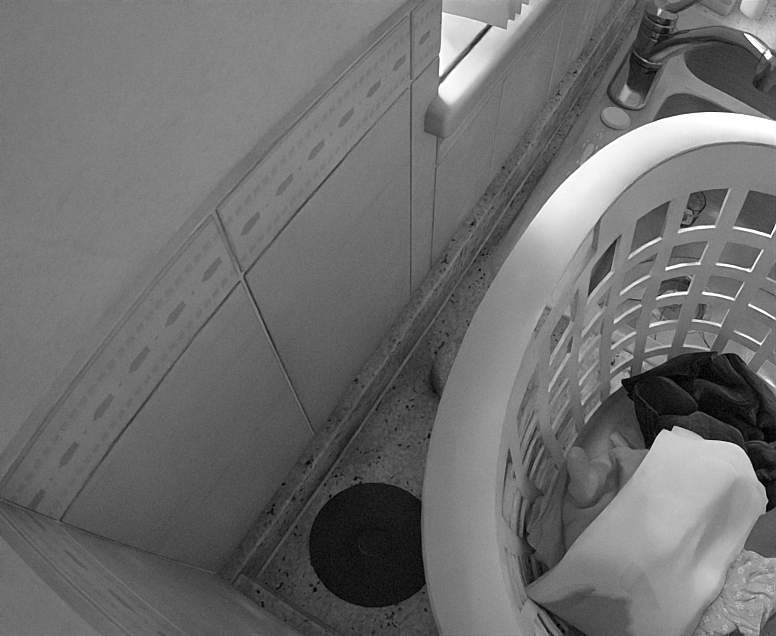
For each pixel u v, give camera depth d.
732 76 0.929
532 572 0.520
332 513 0.547
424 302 0.580
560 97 0.702
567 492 0.459
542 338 0.364
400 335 0.565
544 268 0.346
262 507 0.487
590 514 0.439
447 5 0.407
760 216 0.876
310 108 0.272
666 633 0.402
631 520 0.425
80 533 0.257
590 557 0.416
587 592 0.418
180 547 0.374
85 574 0.198
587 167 0.385
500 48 0.418
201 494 0.366
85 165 0.180
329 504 0.552
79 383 0.215
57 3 0.138
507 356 0.322
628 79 0.786
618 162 0.382
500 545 0.294
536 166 0.729
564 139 0.746
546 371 0.409
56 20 0.141
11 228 0.164
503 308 0.335
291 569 0.527
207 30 0.197
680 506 0.423
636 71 0.793
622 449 0.465
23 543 0.184
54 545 0.202
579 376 0.606
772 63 0.558
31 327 0.190
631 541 0.416
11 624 0.126
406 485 0.562
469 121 0.478
